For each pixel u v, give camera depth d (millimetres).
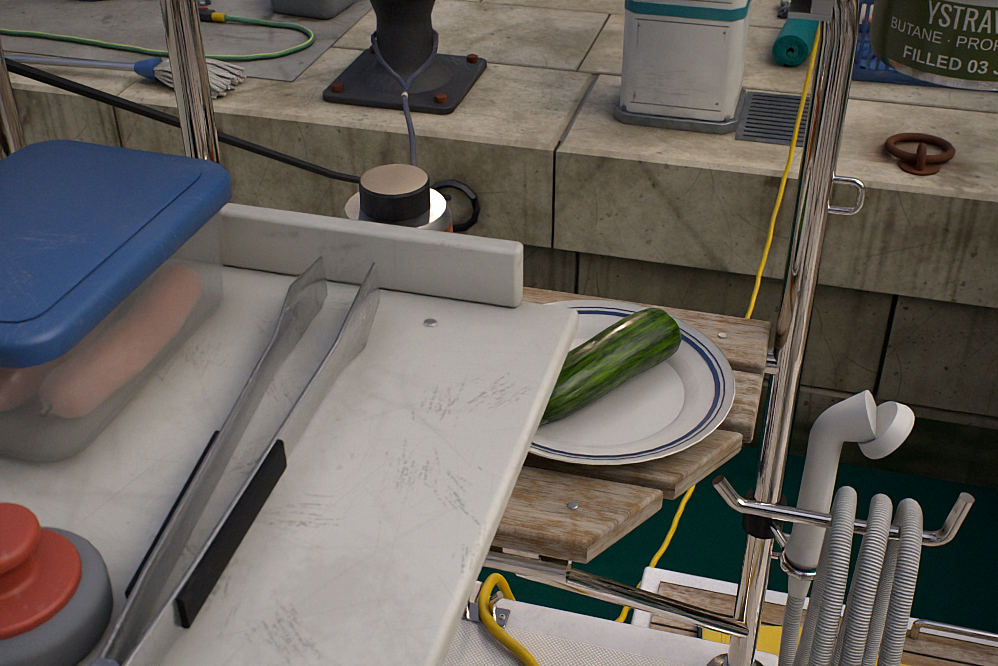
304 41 3707
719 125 3123
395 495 503
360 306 576
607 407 839
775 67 3520
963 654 2057
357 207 875
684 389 855
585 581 826
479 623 1203
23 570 423
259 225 635
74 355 565
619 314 919
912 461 3356
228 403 556
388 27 3281
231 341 598
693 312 946
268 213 635
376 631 441
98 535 484
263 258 647
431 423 543
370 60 3525
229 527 459
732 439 817
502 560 764
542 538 741
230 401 557
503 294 616
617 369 828
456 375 573
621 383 840
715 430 824
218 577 455
